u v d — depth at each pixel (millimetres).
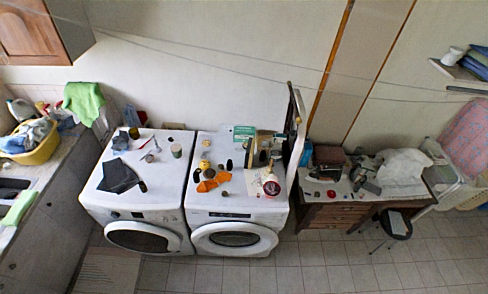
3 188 1527
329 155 1925
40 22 1028
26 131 1453
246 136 1758
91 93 1595
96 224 2175
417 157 1810
